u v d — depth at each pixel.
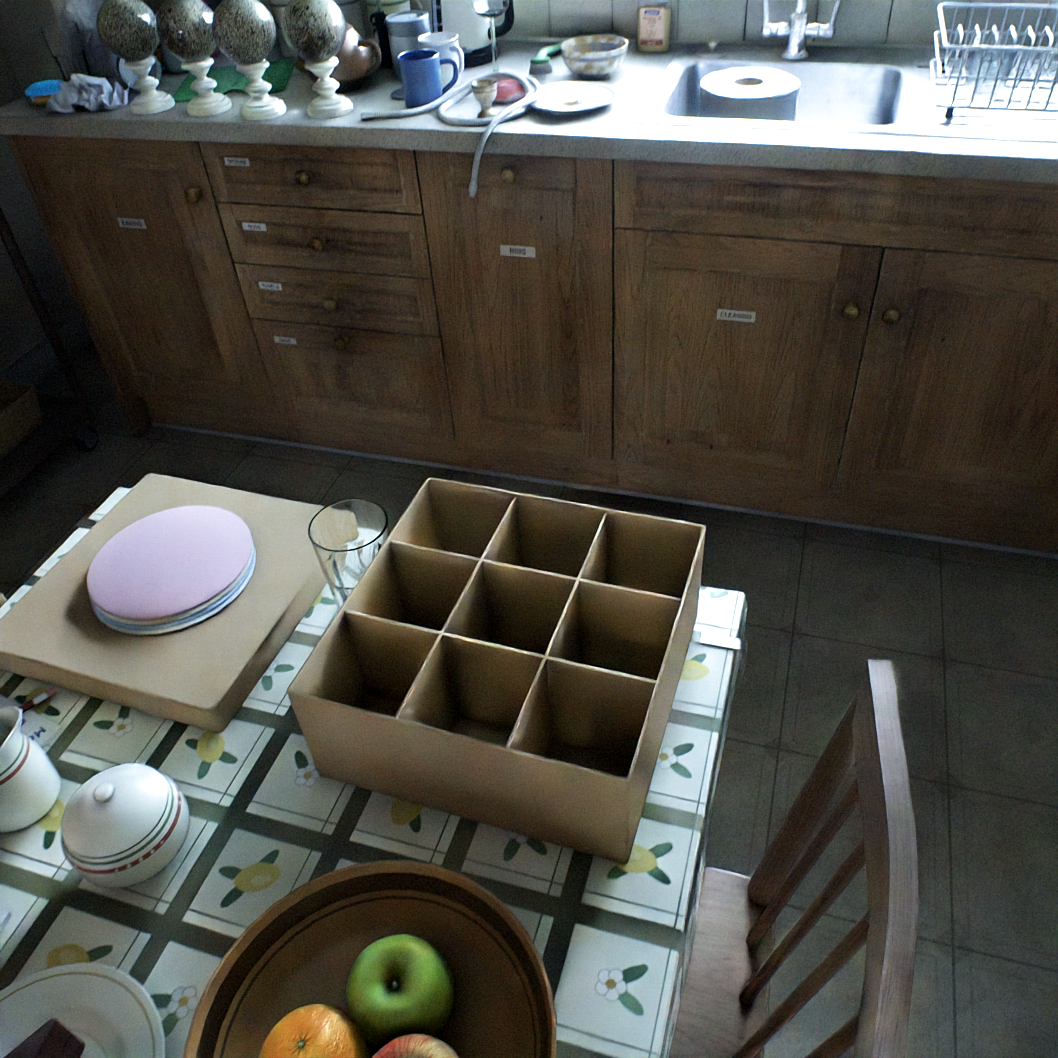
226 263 2.071
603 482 2.254
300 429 2.454
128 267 2.170
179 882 0.755
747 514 2.173
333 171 1.836
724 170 1.599
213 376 2.335
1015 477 1.832
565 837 0.745
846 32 1.907
